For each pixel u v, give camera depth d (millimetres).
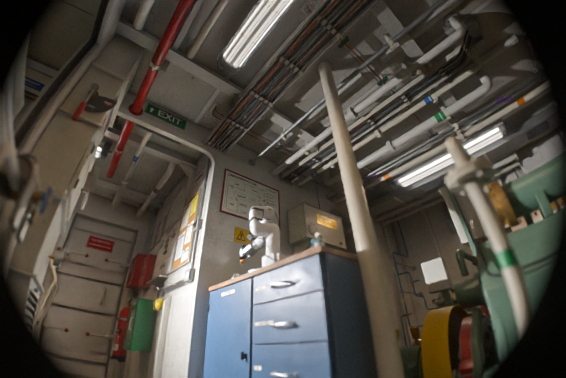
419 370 1110
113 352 2406
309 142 2343
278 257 1340
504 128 2139
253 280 1339
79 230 3103
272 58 1646
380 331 862
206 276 1731
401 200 3202
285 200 2649
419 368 1116
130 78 1696
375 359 923
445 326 1022
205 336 1533
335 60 1846
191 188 2584
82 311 2714
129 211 3557
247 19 1448
